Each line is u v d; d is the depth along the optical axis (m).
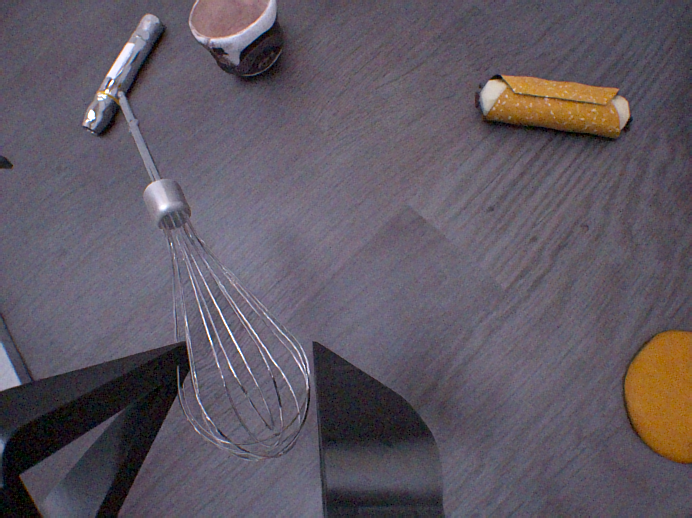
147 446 0.115
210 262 0.329
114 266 0.346
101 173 0.378
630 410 0.239
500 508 0.243
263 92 0.369
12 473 0.067
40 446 0.075
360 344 0.290
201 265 0.330
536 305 0.275
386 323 0.291
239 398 0.294
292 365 0.294
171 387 0.129
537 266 0.282
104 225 0.360
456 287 0.289
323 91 0.358
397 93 0.343
